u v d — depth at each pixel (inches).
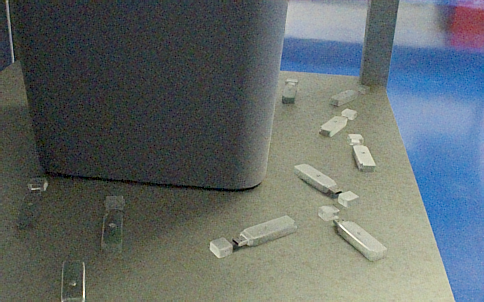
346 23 84.15
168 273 18.28
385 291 17.92
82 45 20.65
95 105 21.69
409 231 20.93
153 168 22.70
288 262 19.05
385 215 21.82
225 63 20.45
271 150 26.28
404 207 22.39
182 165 22.51
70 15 20.18
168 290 17.56
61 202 21.67
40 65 21.16
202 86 20.93
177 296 17.34
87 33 20.43
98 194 22.30
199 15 19.76
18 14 20.49
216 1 19.48
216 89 20.94
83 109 21.82
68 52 20.82
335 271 18.72
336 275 18.54
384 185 23.86
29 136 26.54
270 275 18.41
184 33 20.10
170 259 18.92
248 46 20.11
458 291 31.84
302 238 20.29
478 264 34.10
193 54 20.41
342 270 18.78
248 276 18.32
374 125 29.27
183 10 19.73
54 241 19.49
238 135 21.70
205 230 20.48
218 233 20.35
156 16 19.91
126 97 21.42
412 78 63.66
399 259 19.41
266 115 21.73
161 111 21.54
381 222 21.39
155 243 19.66
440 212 39.15
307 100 31.91
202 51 20.33
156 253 19.17
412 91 59.97
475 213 39.20
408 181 24.24
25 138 26.33
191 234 20.23
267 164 25.07
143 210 21.45
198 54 20.40
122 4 19.83
